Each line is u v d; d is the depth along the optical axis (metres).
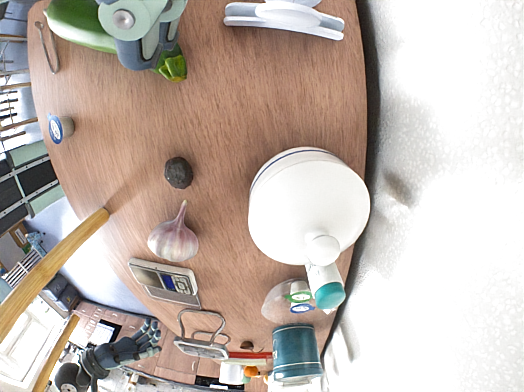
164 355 1.538
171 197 0.191
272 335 0.336
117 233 0.219
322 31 0.104
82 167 0.171
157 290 0.281
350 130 0.161
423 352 0.088
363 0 0.111
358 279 0.256
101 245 0.233
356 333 0.249
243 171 0.179
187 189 0.187
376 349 0.172
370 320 0.203
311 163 0.106
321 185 0.104
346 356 0.287
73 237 0.137
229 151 0.170
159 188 0.186
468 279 0.065
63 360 1.211
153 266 0.234
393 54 0.109
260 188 0.115
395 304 0.149
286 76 0.140
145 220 0.206
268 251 0.132
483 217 0.059
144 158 0.170
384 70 0.129
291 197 0.107
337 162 0.113
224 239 0.218
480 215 0.061
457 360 0.050
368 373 0.178
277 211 0.110
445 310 0.079
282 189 0.108
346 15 0.111
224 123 0.158
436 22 0.056
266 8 0.073
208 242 0.220
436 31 0.059
